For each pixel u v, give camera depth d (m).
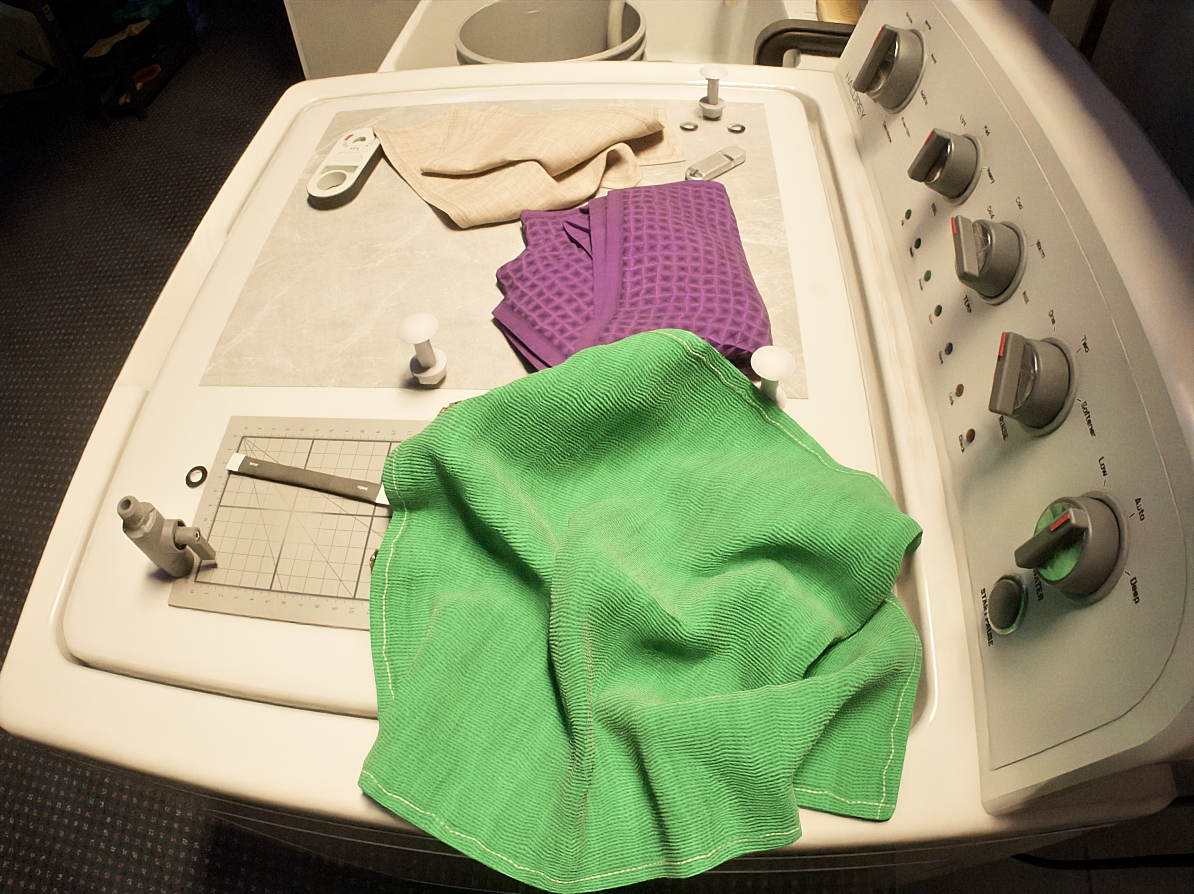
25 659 0.383
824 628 0.347
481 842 0.331
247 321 0.526
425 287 0.533
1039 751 0.295
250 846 1.129
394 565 0.393
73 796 1.161
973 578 0.380
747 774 0.311
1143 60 0.506
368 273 0.545
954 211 0.458
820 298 0.514
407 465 0.394
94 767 0.406
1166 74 0.479
